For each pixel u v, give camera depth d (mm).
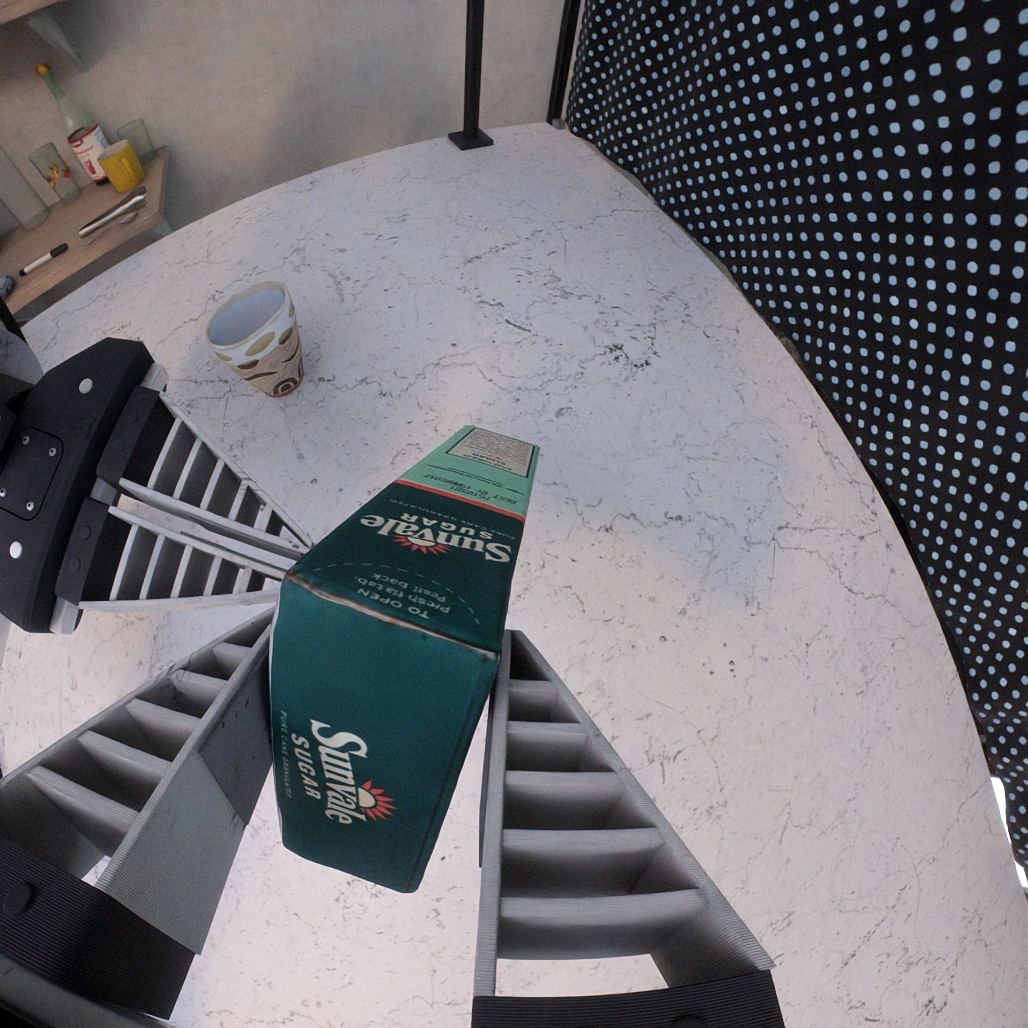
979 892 324
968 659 418
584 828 70
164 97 599
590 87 568
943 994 278
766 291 524
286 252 528
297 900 308
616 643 409
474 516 118
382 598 73
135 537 120
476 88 533
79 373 116
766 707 399
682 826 360
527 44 870
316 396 461
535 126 677
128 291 499
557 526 438
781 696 403
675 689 400
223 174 870
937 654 428
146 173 656
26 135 476
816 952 310
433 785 80
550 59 937
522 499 143
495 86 981
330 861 97
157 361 463
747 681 406
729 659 412
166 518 407
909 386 393
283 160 933
